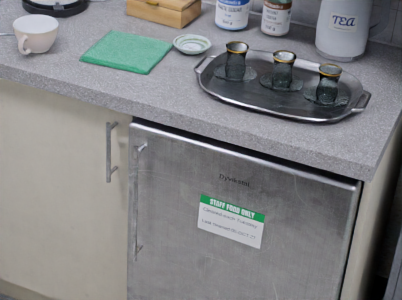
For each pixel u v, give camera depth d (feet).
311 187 5.639
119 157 6.405
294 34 7.088
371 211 6.029
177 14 6.956
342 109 5.978
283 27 6.955
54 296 7.587
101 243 6.973
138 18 7.154
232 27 7.015
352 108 5.875
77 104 6.313
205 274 6.465
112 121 6.253
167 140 5.954
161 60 6.484
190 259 6.451
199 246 6.343
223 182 5.934
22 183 7.007
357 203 5.692
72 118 6.405
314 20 7.218
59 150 6.634
